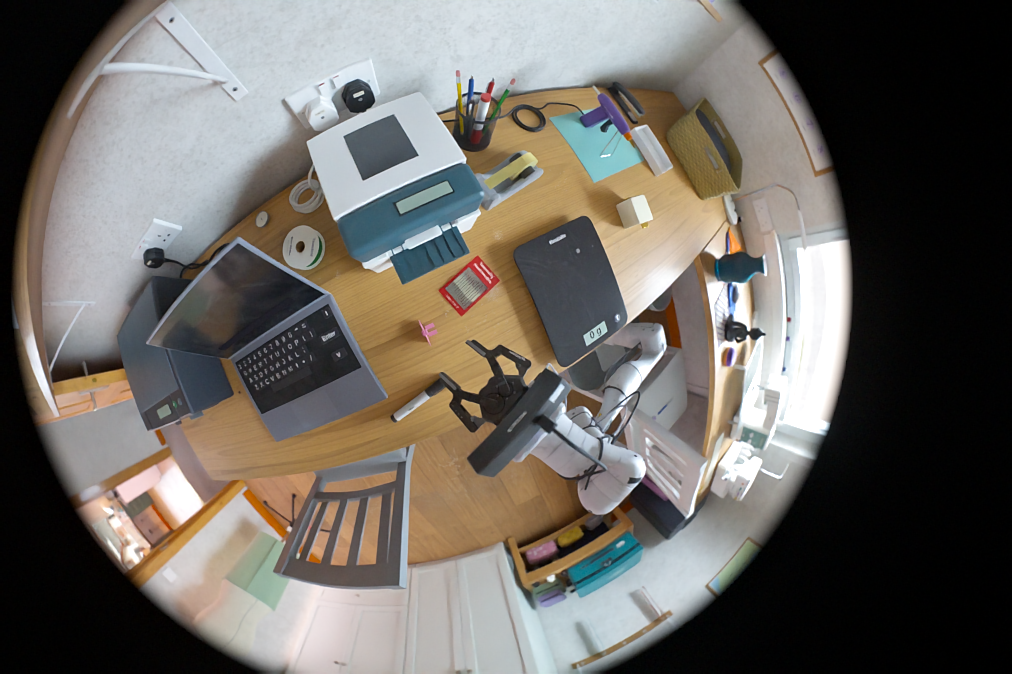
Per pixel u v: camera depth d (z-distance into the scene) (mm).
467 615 490
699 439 630
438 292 429
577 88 477
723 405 411
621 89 403
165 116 125
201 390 324
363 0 145
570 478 220
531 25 241
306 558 324
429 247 355
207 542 444
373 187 284
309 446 418
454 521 1125
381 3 159
